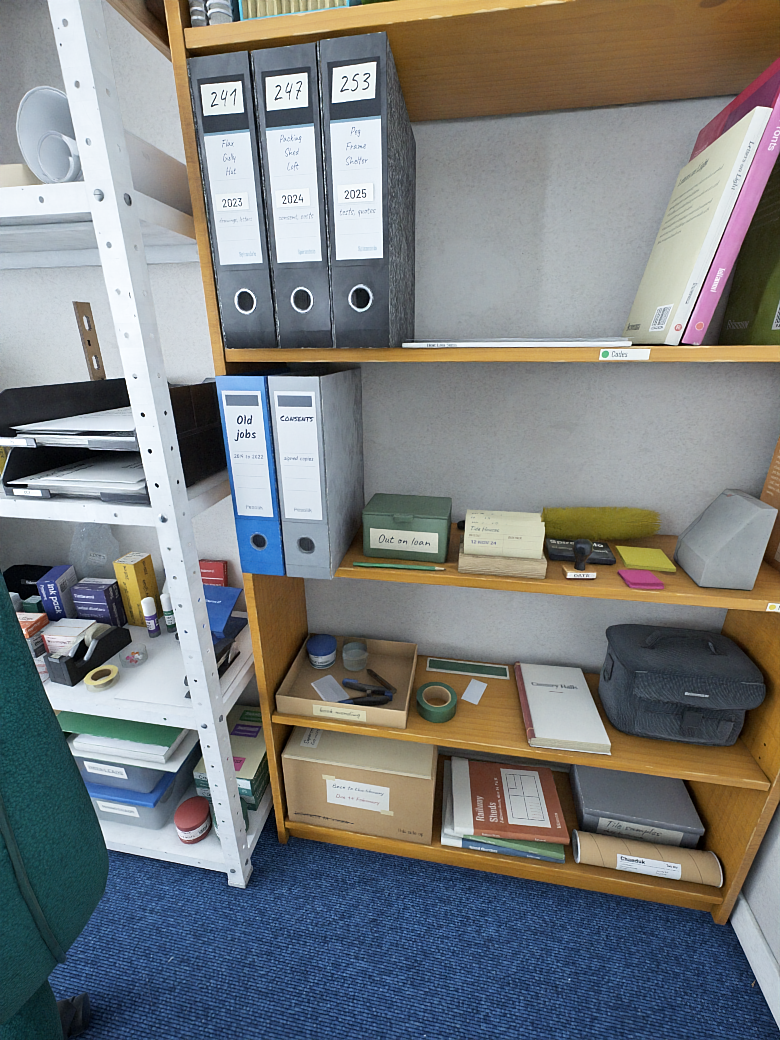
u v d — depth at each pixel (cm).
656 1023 77.3
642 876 91.9
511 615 102.9
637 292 71.9
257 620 83.2
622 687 84.5
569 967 84.3
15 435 71.2
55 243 82.6
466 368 85.8
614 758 81.6
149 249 85.8
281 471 67.1
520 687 95.5
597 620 99.7
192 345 93.4
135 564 101.4
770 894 81.8
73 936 35.7
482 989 81.5
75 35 47.0
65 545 118.3
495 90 63.6
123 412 83.5
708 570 68.3
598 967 84.3
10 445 67.1
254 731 115.1
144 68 77.5
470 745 85.4
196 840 99.1
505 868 98.2
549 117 70.5
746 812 83.0
